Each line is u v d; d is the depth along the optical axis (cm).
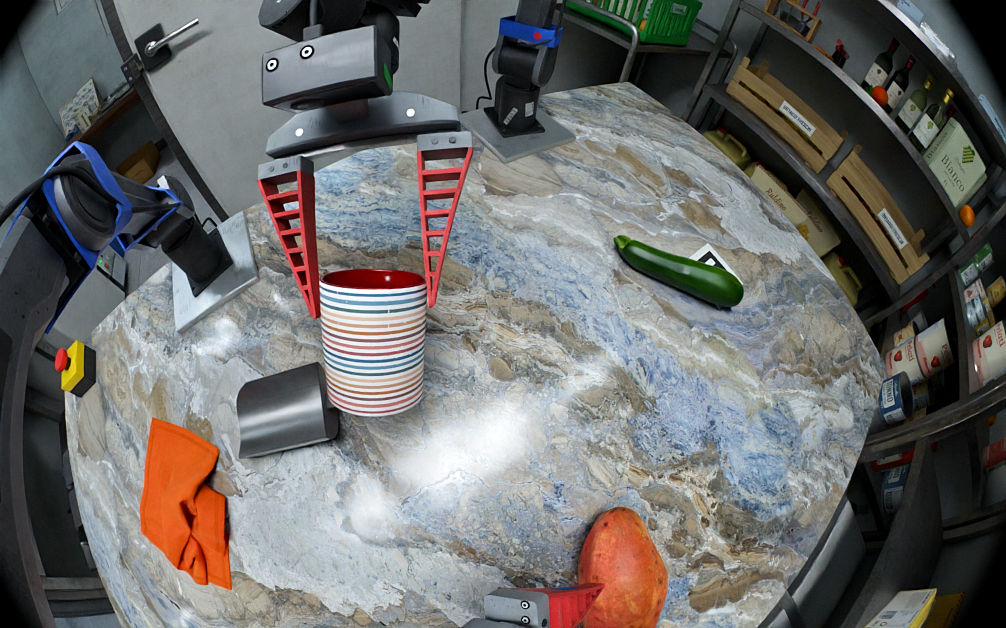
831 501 30.1
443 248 23.2
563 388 36.7
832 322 43.8
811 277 47.8
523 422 34.9
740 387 37.7
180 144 70.5
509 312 40.2
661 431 35.1
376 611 25.2
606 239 46.0
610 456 33.7
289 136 19.4
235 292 38.2
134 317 36.0
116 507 23.2
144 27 29.4
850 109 68.9
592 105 62.6
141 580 19.5
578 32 122.8
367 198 46.9
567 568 28.5
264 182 20.9
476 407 35.3
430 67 101.0
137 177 152.3
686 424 35.5
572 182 50.6
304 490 30.0
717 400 36.9
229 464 29.9
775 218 53.5
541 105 60.6
